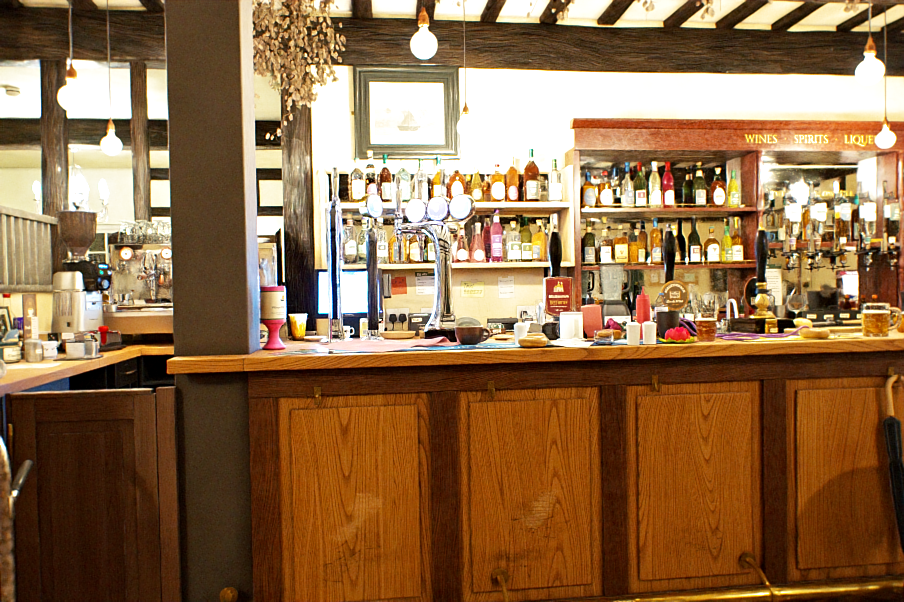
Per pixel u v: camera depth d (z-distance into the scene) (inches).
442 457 95.62
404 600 96.12
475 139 174.16
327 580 94.30
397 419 94.98
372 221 112.87
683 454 99.95
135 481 91.19
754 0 163.80
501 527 97.01
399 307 172.78
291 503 94.02
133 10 162.87
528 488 97.35
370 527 94.84
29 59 161.52
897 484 101.93
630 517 99.74
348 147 170.49
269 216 350.94
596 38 176.83
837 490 102.91
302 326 153.78
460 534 96.86
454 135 172.36
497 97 174.60
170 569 91.64
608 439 98.38
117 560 90.94
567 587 98.85
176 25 91.82
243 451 93.98
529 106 175.61
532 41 174.45
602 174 173.74
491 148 174.69
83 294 134.65
